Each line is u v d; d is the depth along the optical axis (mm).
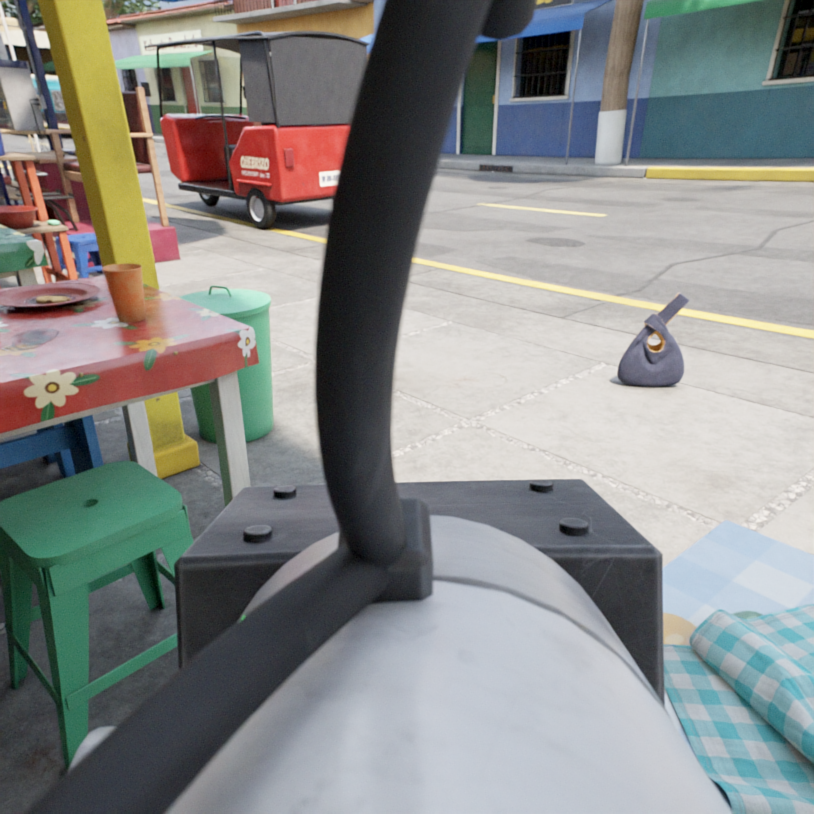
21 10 6518
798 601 651
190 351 1395
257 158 6929
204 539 149
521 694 67
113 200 2054
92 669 1611
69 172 5638
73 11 1879
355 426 60
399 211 51
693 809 63
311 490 185
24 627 1556
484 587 93
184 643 140
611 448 2530
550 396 2988
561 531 147
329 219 53
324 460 65
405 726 61
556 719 65
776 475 2343
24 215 4068
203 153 8291
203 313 1581
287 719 67
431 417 2810
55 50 1942
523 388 3079
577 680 75
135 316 1514
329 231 53
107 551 1316
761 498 2213
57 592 1273
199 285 5003
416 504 89
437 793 53
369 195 50
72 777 52
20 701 1544
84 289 1729
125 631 1714
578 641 86
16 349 1356
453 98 51
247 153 7021
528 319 4069
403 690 67
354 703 65
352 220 51
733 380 3112
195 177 8293
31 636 1720
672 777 66
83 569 1294
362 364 56
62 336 1429
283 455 2528
